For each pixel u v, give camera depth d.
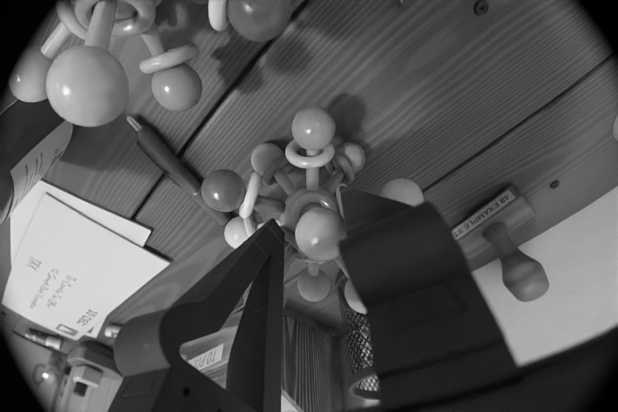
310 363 0.285
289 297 0.295
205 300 0.082
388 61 0.149
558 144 0.189
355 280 0.051
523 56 0.148
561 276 0.228
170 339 0.068
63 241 0.213
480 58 0.149
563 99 0.166
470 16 0.134
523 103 0.168
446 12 0.133
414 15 0.134
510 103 0.168
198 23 0.129
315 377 0.279
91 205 0.194
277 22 0.083
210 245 0.235
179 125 0.164
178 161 0.174
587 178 0.212
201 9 0.125
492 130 0.180
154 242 0.228
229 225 0.166
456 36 0.141
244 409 0.079
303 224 0.102
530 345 0.220
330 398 0.277
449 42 0.143
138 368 0.068
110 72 0.062
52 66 0.057
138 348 0.068
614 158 0.200
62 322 0.301
